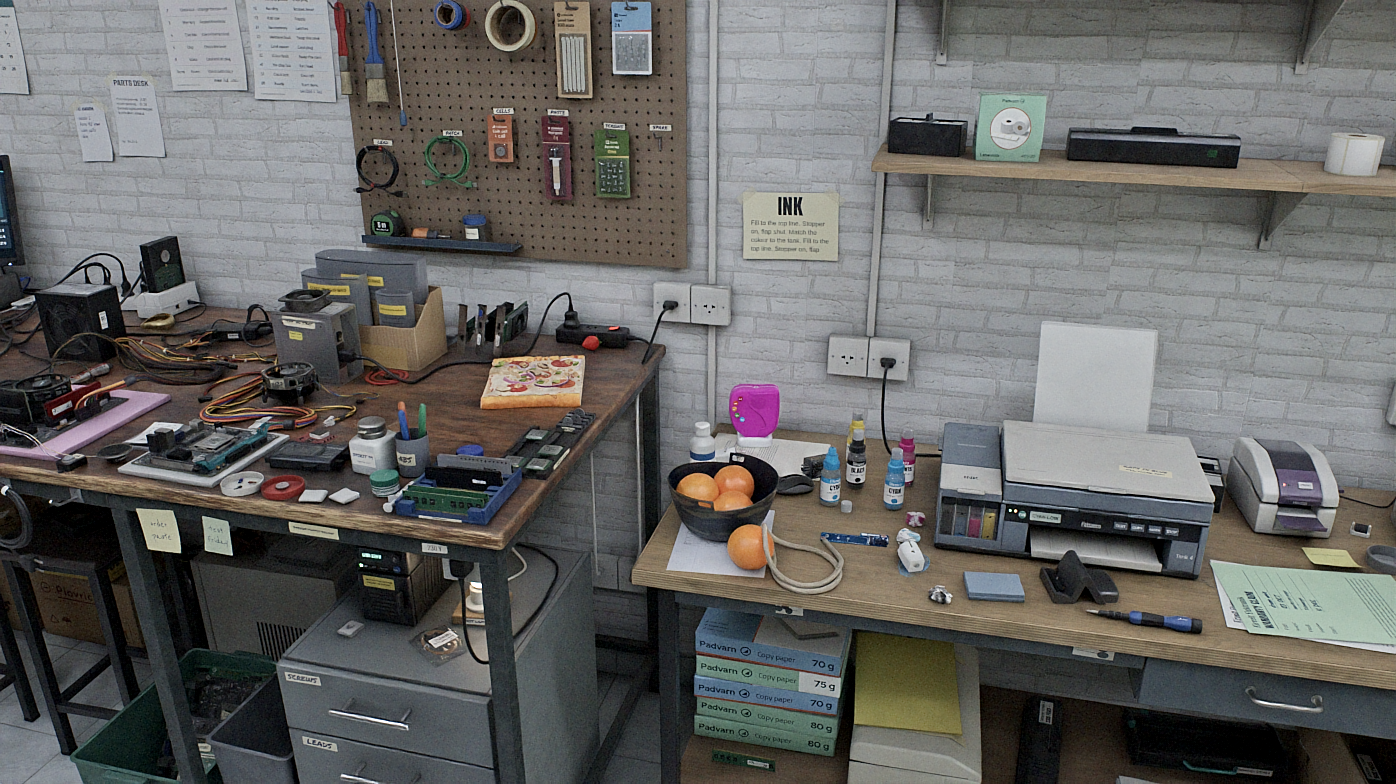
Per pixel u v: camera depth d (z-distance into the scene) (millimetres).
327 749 1796
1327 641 1525
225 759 1901
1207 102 1829
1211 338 1980
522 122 2154
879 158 1809
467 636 1668
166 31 2313
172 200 2482
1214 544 1799
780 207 2100
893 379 2179
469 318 2390
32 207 2602
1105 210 1943
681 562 1751
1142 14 1803
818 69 1982
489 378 2030
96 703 2545
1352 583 1670
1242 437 1940
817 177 2061
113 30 2348
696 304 2199
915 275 2084
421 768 1751
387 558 1793
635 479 2438
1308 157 1819
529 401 1928
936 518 1775
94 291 2143
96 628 2754
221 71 2313
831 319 2165
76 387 2000
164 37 2321
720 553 1778
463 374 2094
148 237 2542
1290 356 1954
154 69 2359
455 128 2198
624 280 2254
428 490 1549
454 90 2166
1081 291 2011
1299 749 2030
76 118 2464
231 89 2321
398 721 1671
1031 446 1805
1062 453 1778
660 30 2010
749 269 2170
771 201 2100
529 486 1627
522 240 2256
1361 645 1515
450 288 2373
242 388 1985
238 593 2466
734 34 1998
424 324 2114
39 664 2266
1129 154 1761
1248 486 1870
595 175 2157
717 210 2140
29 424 1821
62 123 2481
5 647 2391
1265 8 1750
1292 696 1547
